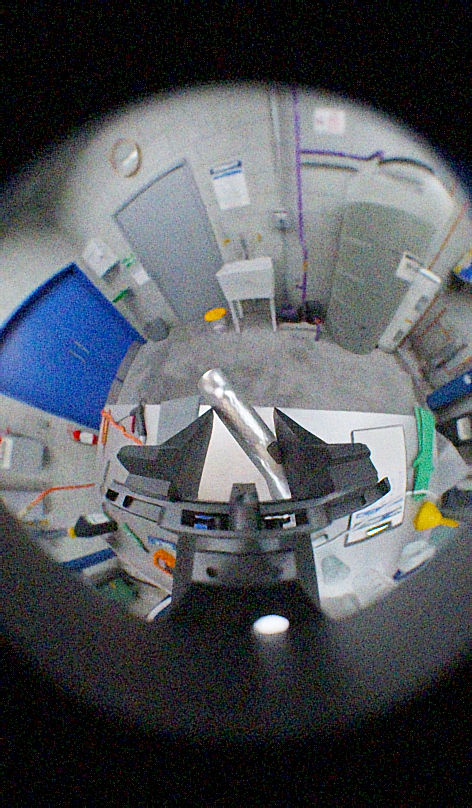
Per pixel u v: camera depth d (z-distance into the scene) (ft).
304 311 4.234
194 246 2.452
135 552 0.884
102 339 4.209
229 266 3.264
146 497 0.185
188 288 4.434
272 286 3.107
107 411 1.649
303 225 1.412
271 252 2.727
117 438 1.415
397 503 0.598
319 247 2.037
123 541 0.949
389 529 0.511
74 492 2.541
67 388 2.844
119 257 1.816
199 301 5.242
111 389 5.506
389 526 0.528
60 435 2.385
